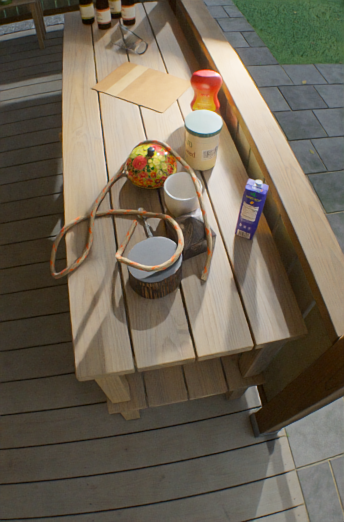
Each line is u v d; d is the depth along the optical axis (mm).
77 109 1255
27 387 1595
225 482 1396
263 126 1044
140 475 1412
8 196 2170
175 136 1177
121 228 993
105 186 1054
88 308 874
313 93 2719
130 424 1524
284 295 893
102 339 835
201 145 1016
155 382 1232
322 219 873
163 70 1379
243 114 1071
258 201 864
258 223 1002
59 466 1421
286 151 992
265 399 1397
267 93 2698
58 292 1846
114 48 1475
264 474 1409
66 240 972
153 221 1004
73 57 1443
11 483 1383
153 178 985
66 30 1580
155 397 1206
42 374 1629
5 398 1564
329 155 2360
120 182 1076
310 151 2367
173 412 1552
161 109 1244
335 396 828
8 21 3146
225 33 3194
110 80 1341
